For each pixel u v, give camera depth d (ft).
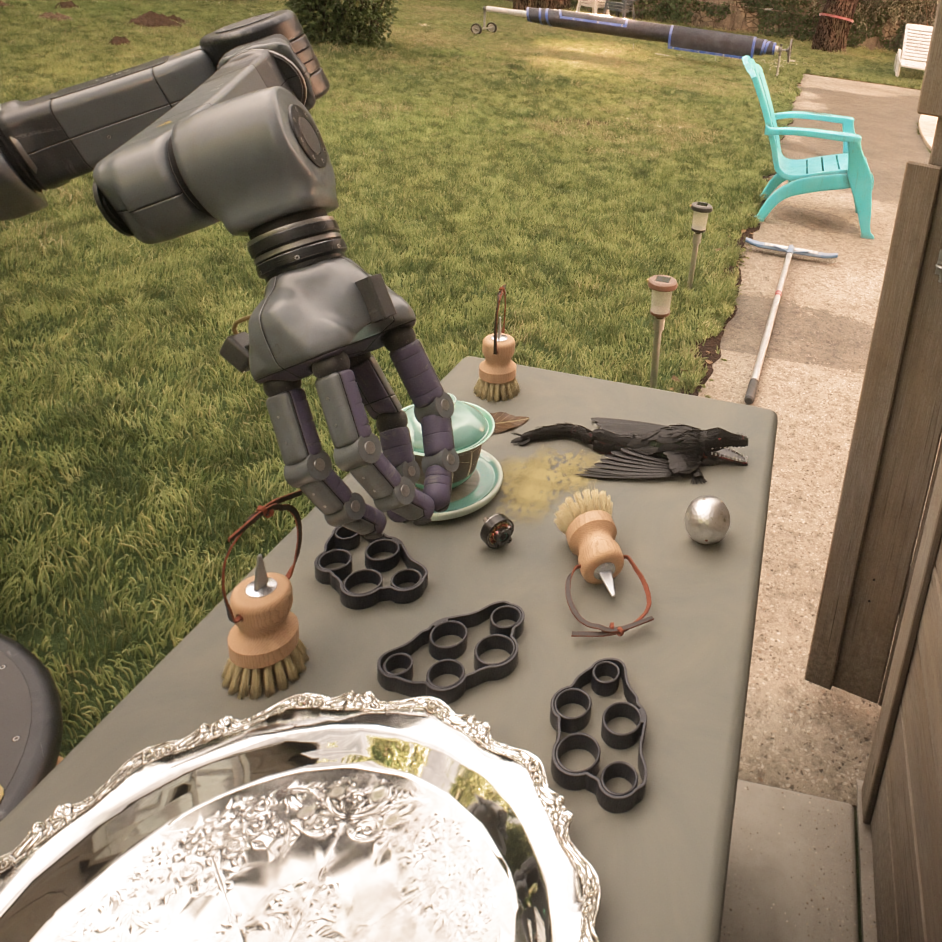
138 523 5.507
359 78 23.306
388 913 1.423
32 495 5.655
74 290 8.449
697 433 2.852
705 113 25.478
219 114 1.784
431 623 2.044
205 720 1.723
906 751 3.637
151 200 1.777
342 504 1.826
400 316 1.955
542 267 11.059
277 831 1.529
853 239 14.379
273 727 1.671
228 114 1.781
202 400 7.136
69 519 5.478
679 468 2.745
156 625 4.782
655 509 2.590
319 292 1.805
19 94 16.865
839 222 15.348
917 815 3.282
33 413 6.527
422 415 2.006
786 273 11.659
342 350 1.763
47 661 4.521
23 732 3.240
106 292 8.679
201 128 1.771
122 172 1.769
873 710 4.874
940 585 3.483
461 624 2.000
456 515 2.395
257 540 5.533
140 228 1.824
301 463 1.777
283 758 1.645
